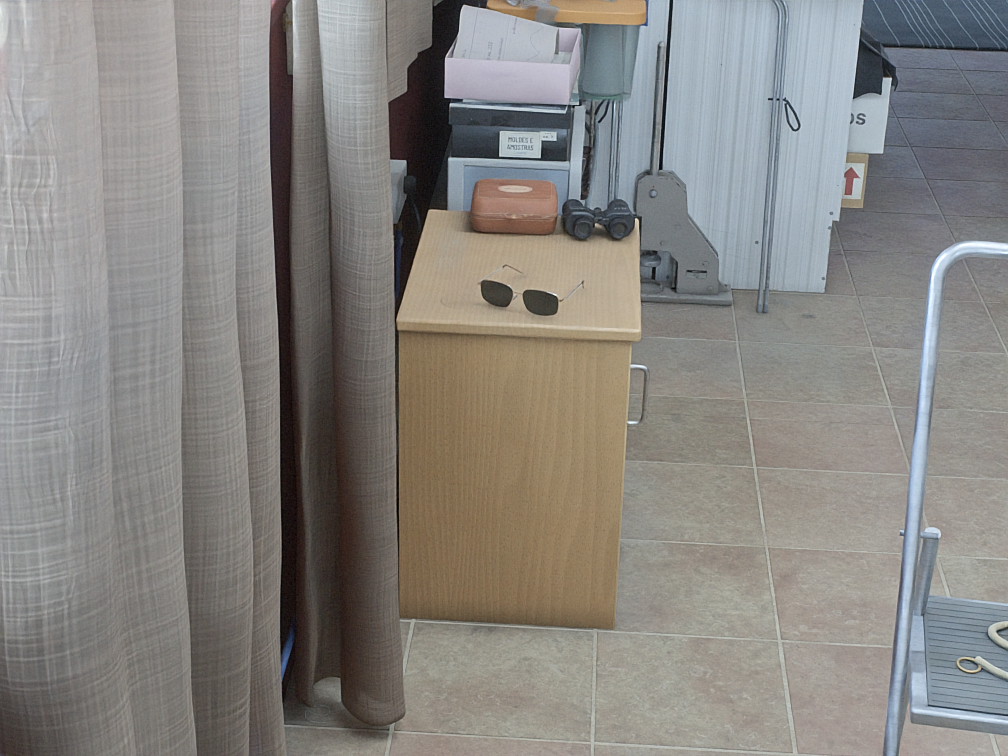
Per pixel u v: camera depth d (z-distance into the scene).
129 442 1.240
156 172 1.184
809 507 3.339
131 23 1.129
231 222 1.464
